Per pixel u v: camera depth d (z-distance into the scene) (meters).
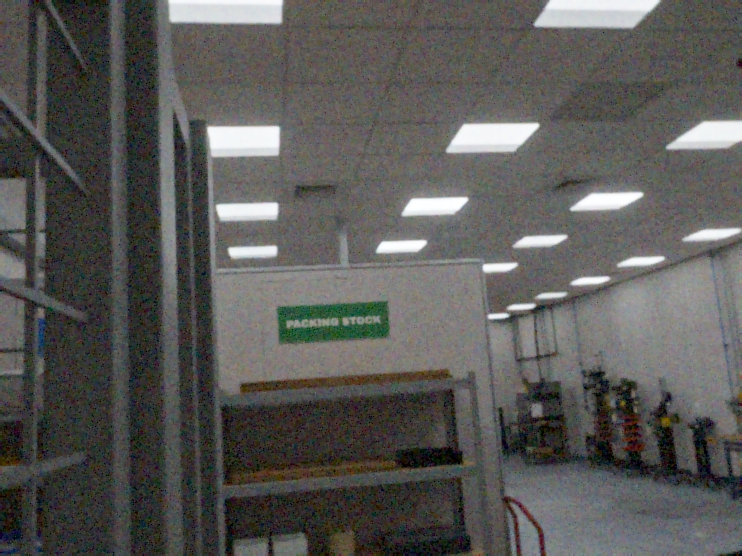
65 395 0.256
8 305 3.472
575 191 6.666
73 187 0.257
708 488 10.421
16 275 4.364
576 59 3.927
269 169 5.424
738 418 9.475
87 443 0.254
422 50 3.698
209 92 4.016
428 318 3.768
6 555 2.866
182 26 3.298
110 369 0.260
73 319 0.247
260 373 3.591
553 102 4.510
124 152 0.298
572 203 7.122
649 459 12.482
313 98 4.196
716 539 7.251
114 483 0.254
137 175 0.310
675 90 4.454
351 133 4.797
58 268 0.263
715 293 10.435
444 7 3.296
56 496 0.249
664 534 7.641
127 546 0.269
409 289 3.781
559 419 15.219
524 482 12.414
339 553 3.110
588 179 6.338
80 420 0.255
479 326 3.802
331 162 5.364
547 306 16.731
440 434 3.669
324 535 3.497
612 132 5.132
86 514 0.250
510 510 3.493
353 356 3.674
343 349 3.673
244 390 3.122
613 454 13.801
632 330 12.867
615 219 7.983
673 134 5.273
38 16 0.227
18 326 3.462
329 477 3.104
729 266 10.092
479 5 3.300
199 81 3.872
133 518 0.285
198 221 0.579
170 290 0.326
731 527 7.751
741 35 3.780
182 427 0.520
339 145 5.011
